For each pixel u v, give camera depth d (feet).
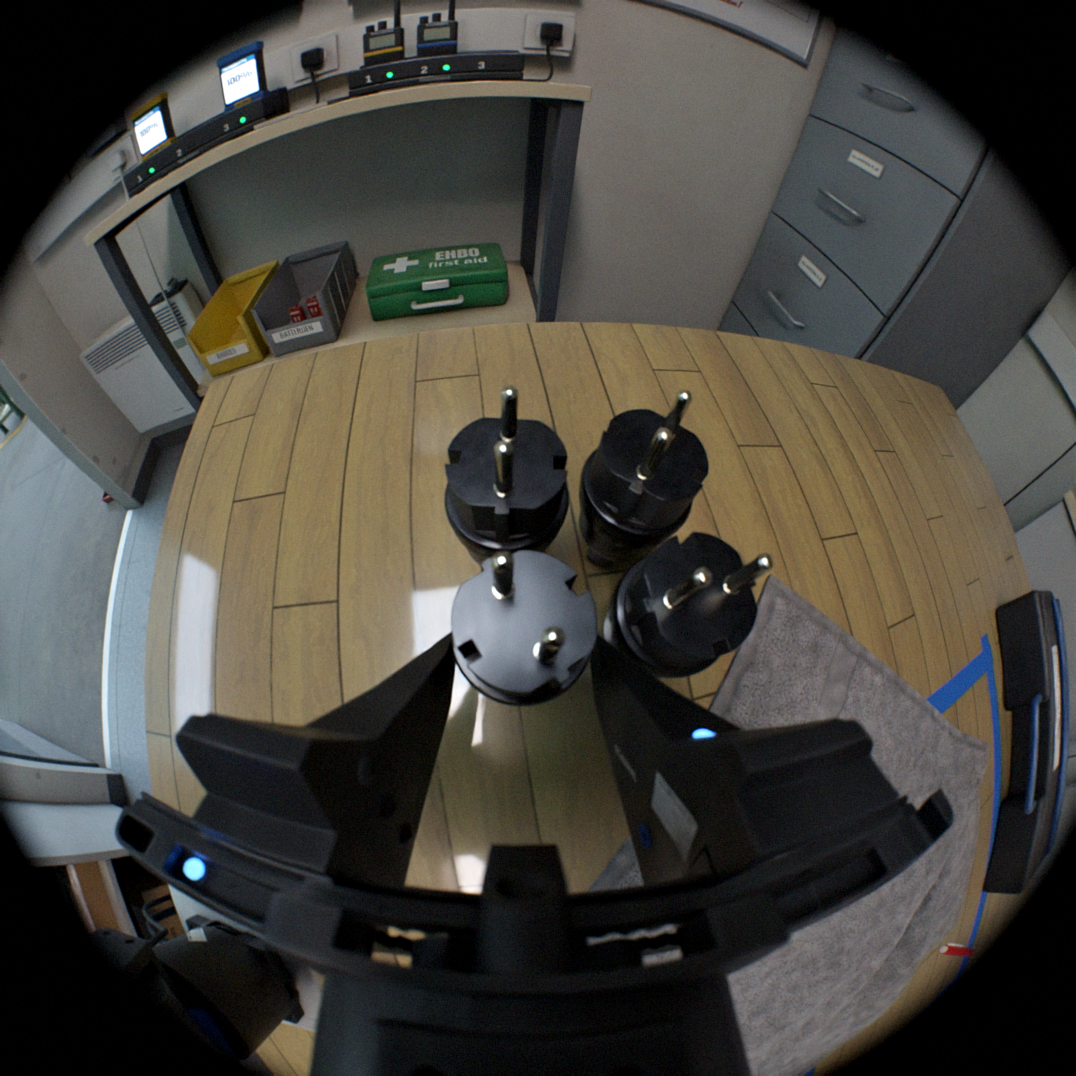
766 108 1.223
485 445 0.383
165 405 2.542
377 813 0.204
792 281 2.171
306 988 0.245
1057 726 0.308
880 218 1.165
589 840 0.455
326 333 2.020
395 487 0.649
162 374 2.233
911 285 1.262
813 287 1.991
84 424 1.908
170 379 2.325
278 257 2.026
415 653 0.545
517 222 2.293
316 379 0.745
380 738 0.218
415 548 0.609
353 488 0.643
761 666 0.557
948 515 0.768
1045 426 1.193
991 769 0.454
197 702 0.465
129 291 1.017
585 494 0.444
